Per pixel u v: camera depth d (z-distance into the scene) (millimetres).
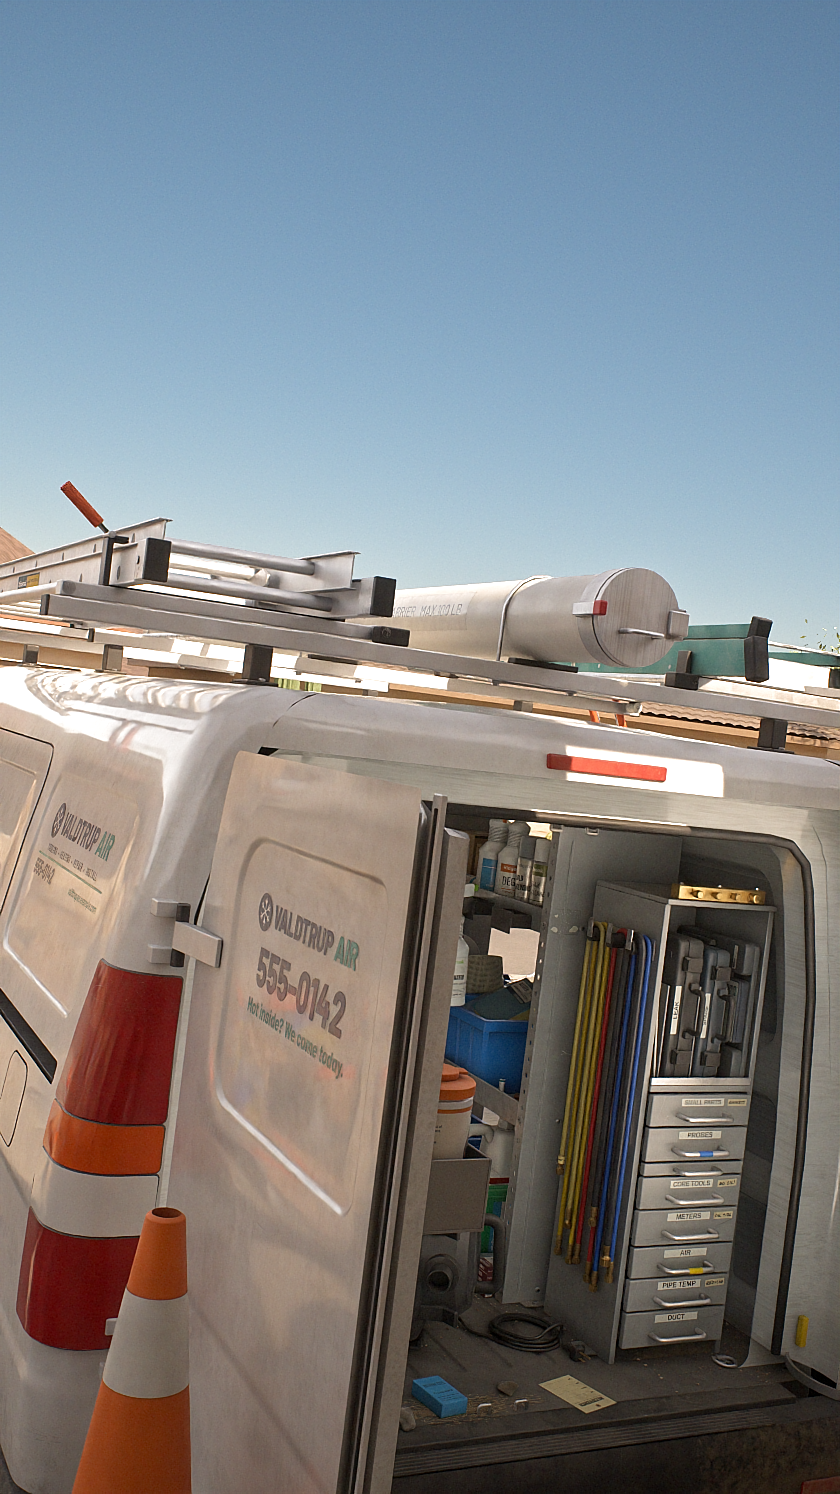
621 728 2785
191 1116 2163
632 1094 2956
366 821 1698
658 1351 3020
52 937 2685
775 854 2974
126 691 2927
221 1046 2090
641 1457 2657
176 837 2281
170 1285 1690
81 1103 2254
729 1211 3046
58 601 2395
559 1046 3226
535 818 2614
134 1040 2246
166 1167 2352
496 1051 3447
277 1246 1807
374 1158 1583
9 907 3045
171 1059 2267
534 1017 3205
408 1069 1568
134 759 2578
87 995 2340
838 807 2846
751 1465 2770
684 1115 2977
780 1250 2975
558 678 2835
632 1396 2823
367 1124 1608
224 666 4816
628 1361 2983
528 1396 2768
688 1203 2947
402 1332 1592
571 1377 2871
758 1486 2782
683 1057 2995
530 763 2528
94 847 2621
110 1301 2248
